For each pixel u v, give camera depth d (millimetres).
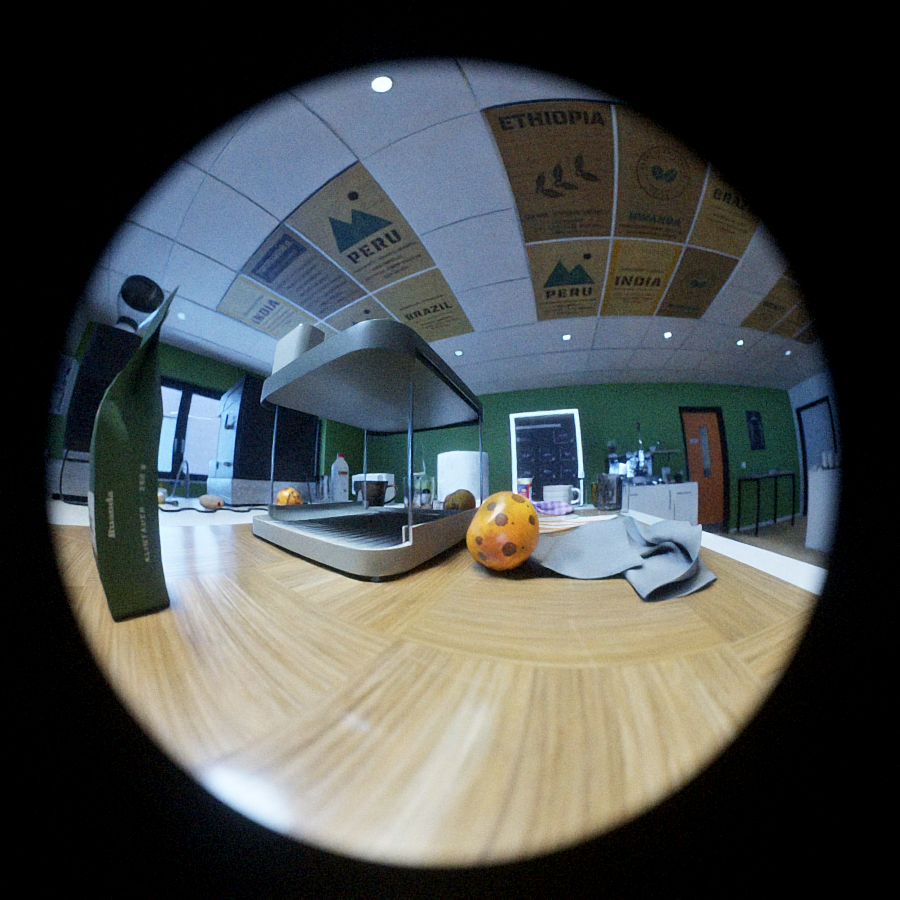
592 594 142
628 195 519
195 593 98
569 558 200
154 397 74
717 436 2272
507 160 543
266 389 301
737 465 1978
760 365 1217
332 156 452
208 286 981
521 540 188
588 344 2196
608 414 3101
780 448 1392
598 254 1046
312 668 74
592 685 59
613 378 2911
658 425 2733
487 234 1068
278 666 68
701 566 113
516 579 193
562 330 2032
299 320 1792
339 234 995
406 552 208
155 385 74
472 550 209
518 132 365
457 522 322
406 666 86
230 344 1823
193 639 57
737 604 56
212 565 153
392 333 216
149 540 67
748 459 1850
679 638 62
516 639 105
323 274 1315
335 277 1372
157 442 79
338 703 57
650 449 2685
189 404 1814
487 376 3253
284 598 135
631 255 943
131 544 53
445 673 82
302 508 415
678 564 136
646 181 369
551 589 164
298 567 203
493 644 103
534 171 580
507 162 555
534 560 237
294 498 531
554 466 3239
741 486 1909
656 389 2753
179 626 60
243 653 67
